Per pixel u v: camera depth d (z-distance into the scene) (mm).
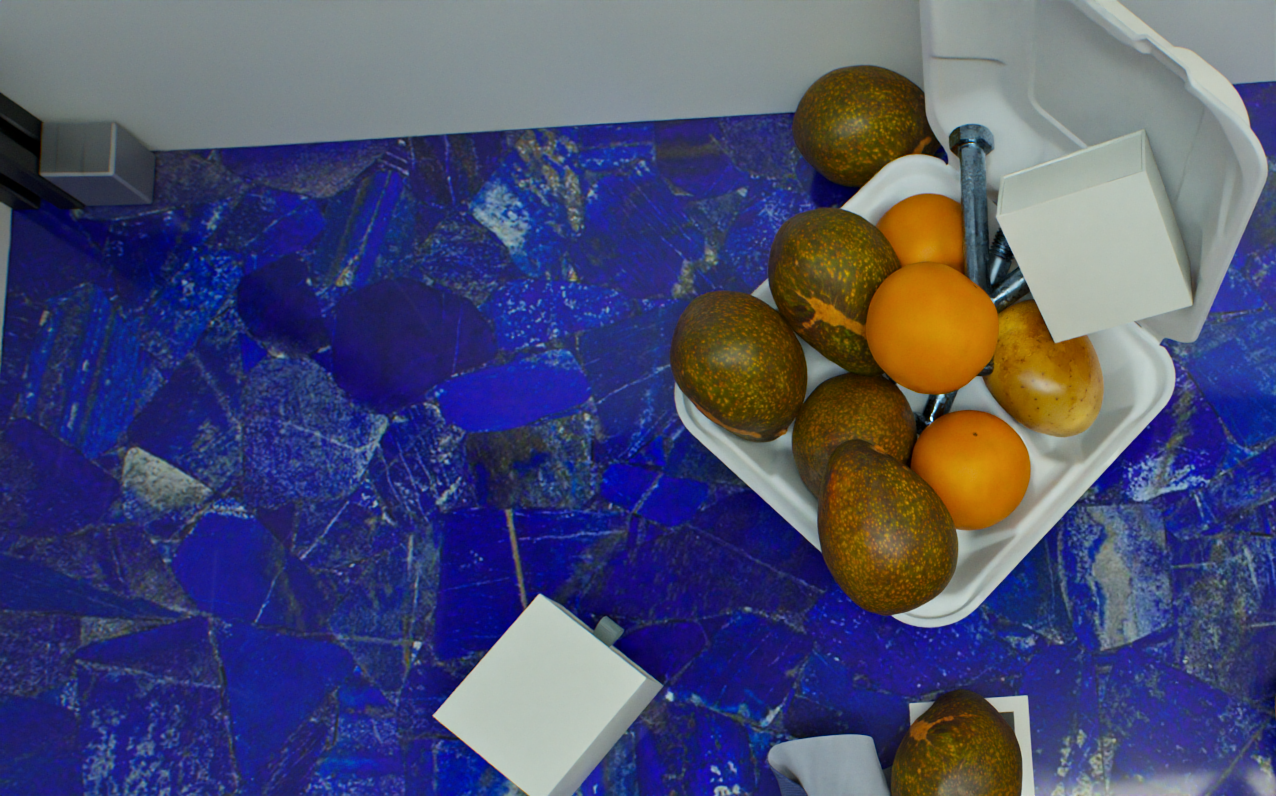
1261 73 820
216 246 793
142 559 745
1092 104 660
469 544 751
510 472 761
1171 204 678
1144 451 770
